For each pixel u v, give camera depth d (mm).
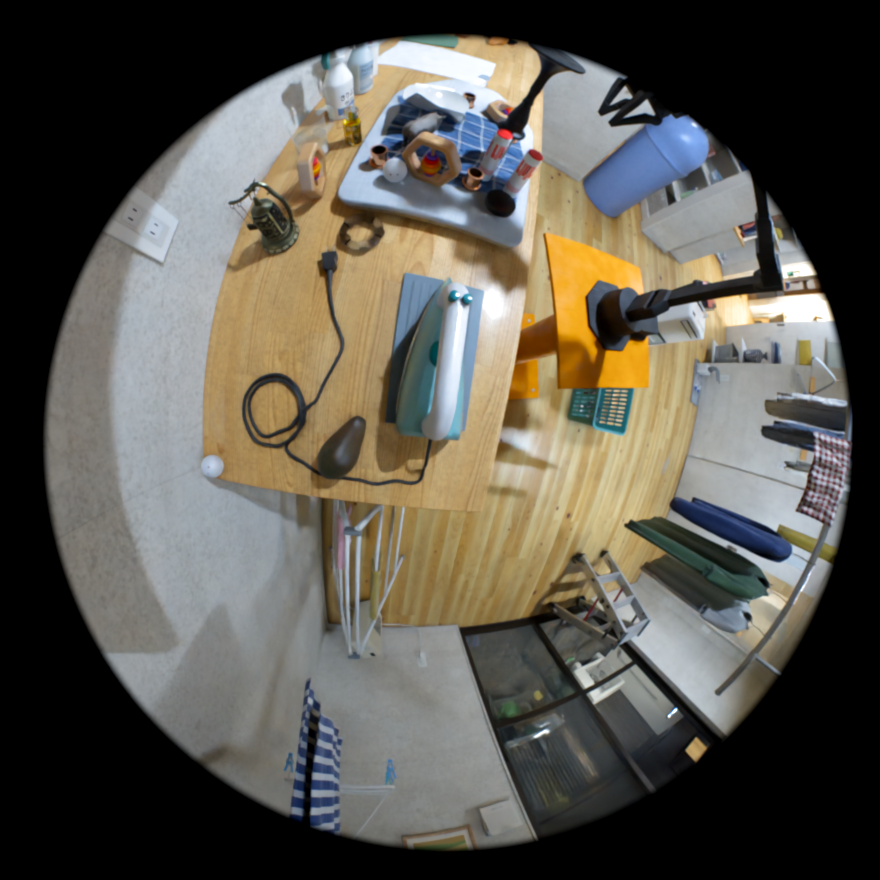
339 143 230
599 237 1234
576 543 1764
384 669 1152
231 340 288
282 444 338
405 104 199
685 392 1801
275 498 648
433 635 1521
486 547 1531
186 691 134
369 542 1325
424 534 1397
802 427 318
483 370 402
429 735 754
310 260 293
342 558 754
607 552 1829
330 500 1218
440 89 171
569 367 523
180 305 190
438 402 247
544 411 1408
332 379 347
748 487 1242
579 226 1184
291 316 308
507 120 180
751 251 1119
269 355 313
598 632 1313
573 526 1702
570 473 1568
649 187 755
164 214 87
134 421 153
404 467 406
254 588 488
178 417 241
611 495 1748
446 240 335
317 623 1127
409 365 321
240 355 299
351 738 643
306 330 320
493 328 389
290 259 283
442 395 244
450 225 311
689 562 548
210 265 216
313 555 1100
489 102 223
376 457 391
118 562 108
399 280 336
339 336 332
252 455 337
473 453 431
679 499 663
